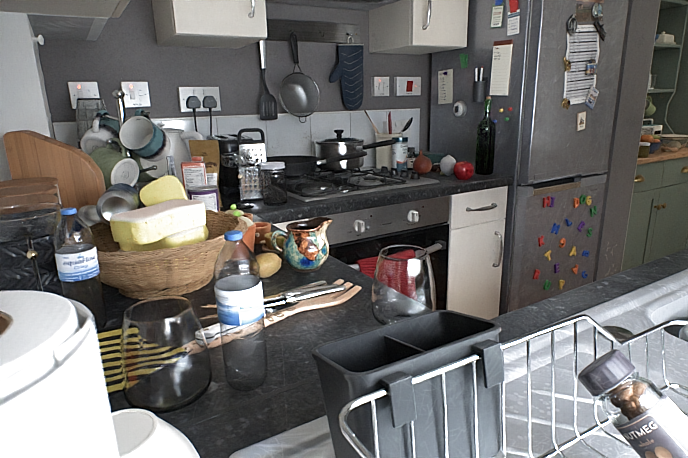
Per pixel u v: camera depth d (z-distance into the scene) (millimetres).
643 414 336
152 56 1645
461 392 332
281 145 1962
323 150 1846
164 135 1267
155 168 1296
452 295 1870
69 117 1557
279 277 842
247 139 1607
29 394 128
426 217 1706
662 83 3160
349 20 2005
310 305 704
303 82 1958
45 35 1374
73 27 1251
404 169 2015
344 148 1824
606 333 404
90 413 153
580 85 1878
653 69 3194
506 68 1837
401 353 358
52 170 1055
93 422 154
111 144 1248
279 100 1922
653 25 2162
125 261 667
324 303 712
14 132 1015
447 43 1917
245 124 1862
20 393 131
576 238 2106
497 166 1966
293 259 840
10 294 179
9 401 123
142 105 1640
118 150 1302
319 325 657
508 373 539
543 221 1953
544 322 648
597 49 1878
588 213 2112
